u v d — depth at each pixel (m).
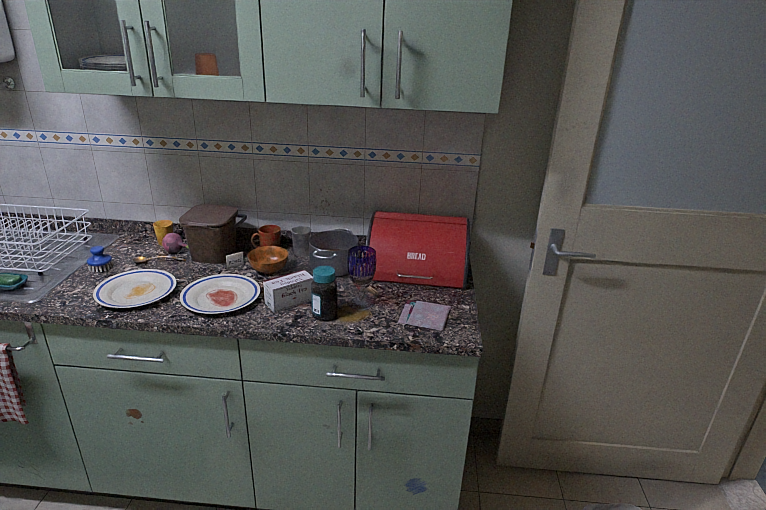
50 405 1.730
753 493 2.124
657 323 1.858
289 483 1.799
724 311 1.815
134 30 1.438
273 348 1.550
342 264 1.787
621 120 1.571
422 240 1.764
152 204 2.011
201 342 1.562
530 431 2.109
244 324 1.535
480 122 1.774
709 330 1.853
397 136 1.818
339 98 1.473
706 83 1.507
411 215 1.871
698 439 2.072
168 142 1.896
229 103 1.816
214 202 1.986
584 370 1.972
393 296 1.702
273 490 1.821
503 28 1.360
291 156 1.881
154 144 1.904
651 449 2.099
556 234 1.724
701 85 1.510
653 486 2.145
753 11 1.418
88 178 1.986
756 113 1.531
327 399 1.619
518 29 1.648
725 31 1.445
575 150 1.604
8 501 1.986
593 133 1.577
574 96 1.535
